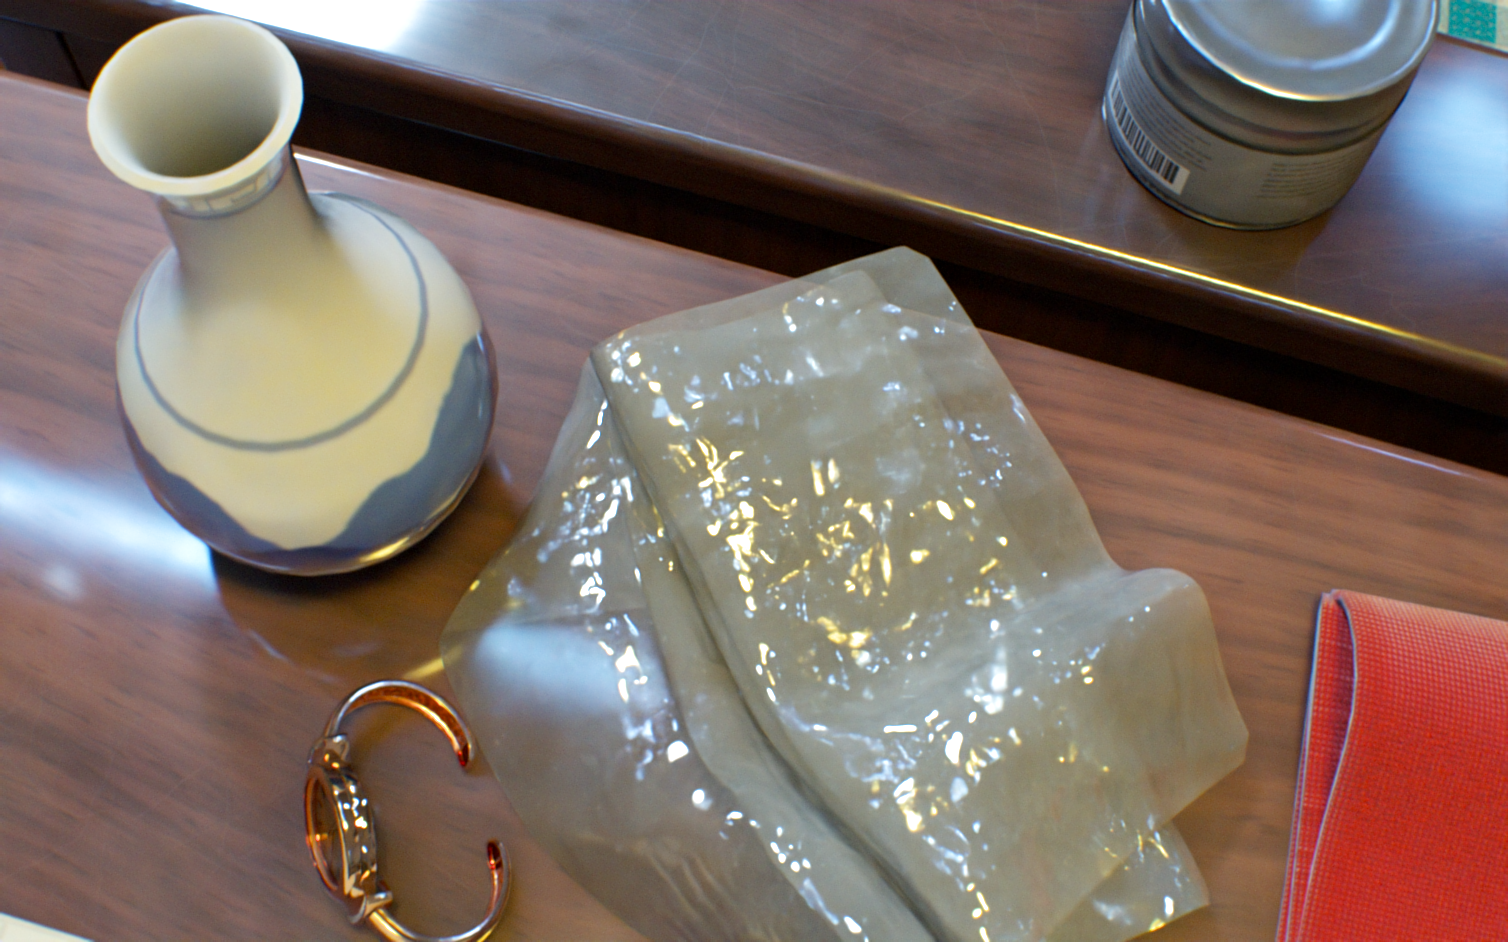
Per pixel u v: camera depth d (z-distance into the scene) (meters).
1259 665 0.495
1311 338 0.567
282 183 0.367
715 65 0.584
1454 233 0.572
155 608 0.489
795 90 0.582
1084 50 0.592
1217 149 0.535
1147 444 0.519
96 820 0.467
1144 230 0.568
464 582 0.496
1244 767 0.484
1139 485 0.514
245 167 0.345
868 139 0.576
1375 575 0.506
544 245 0.535
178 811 0.469
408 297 0.428
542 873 0.467
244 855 0.466
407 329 0.426
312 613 0.491
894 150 0.575
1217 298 0.564
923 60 0.588
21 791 0.469
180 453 0.423
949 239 0.576
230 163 0.390
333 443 0.420
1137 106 0.551
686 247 0.634
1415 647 0.474
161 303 0.417
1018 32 0.594
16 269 0.526
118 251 0.529
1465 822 0.466
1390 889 0.465
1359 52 0.513
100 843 0.465
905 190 0.570
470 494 0.505
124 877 0.462
